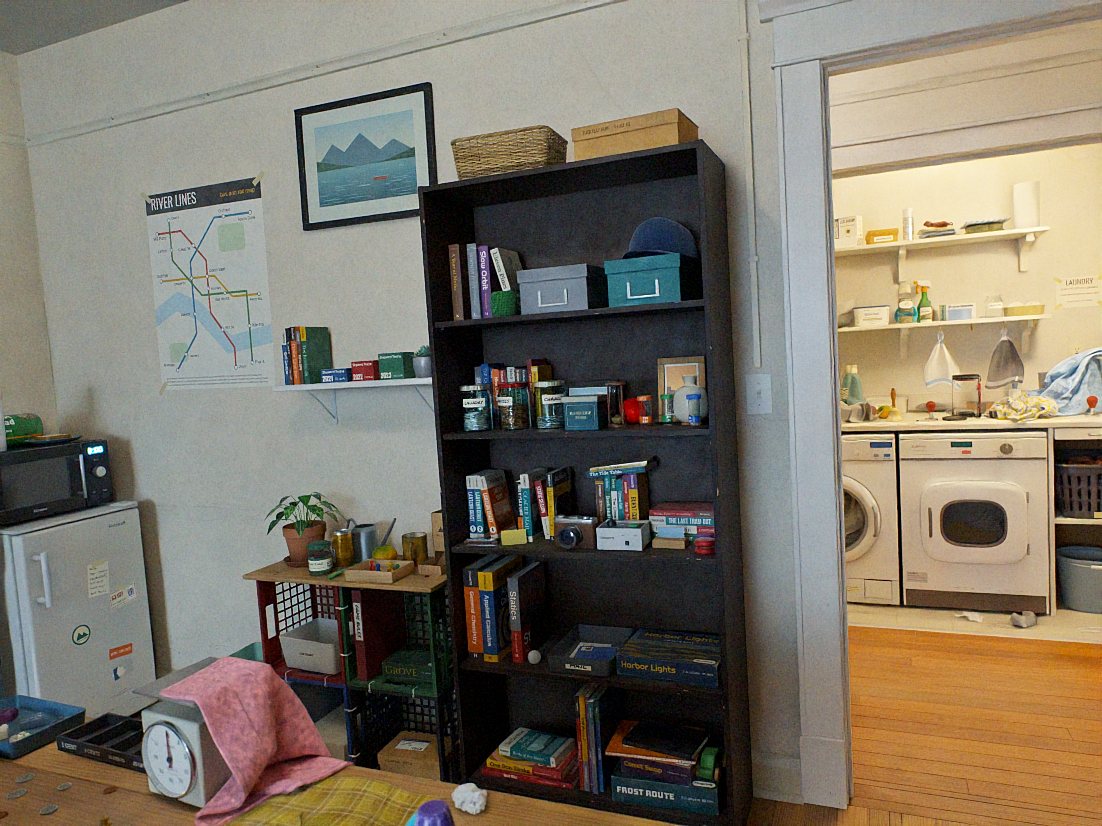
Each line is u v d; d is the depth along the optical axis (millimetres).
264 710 1096
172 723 1060
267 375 2870
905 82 3260
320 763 1147
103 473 3002
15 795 1122
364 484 2750
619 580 2359
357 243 2666
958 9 1900
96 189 3127
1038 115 3072
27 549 2646
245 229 2847
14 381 3187
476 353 2425
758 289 2165
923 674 3008
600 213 2274
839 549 2147
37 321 3282
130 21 2972
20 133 3239
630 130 1953
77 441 3006
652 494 2293
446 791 1064
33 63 3199
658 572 2308
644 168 2045
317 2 2638
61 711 1365
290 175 2749
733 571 2071
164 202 2989
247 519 2979
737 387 2213
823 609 2160
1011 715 2648
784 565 2209
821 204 2064
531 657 2224
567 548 2111
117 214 3094
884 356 4300
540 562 2394
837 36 2009
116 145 3061
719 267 2011
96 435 3262
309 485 2846
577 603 2421
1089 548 3693
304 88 2691
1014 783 2254
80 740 1277
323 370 2597
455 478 2283
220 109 2843
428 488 2648
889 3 1956
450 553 2244
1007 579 3547
